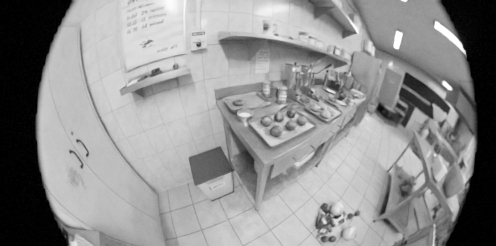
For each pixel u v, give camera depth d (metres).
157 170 0.888
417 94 1.712
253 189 0.996
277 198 1.142
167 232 0.666
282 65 1.098
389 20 0.740
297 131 0.619
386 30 1.145
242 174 1.123
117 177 0.423
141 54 0.423
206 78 0.794
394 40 1.262
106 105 0.380
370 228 0.632
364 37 1.902
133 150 0.656
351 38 1.545
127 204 0.410
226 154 1.321
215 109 0.972
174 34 0.490
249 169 1.176
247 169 1.175
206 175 0.852
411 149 1.544
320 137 0.762
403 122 2.635
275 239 0.780
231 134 1.212
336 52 1.148
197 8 0.460
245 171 1.154
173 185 1.095
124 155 0.606
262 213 1.003
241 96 0.937
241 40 0.767
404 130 2.430
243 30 0.725
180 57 0.606
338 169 1.415
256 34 0.558
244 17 0.663
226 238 0.767
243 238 0.784
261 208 1.047
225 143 1.229
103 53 0.221
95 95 0.283
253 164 1.230
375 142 1.878
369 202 0.906
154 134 0.740
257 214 0.993
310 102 0.937
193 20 0.509
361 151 1.680
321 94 1.194
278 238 0.787
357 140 1.940
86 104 0.204
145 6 0.259
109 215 0.194
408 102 2.233
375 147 1.746
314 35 1.079
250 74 0.978
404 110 2.502
